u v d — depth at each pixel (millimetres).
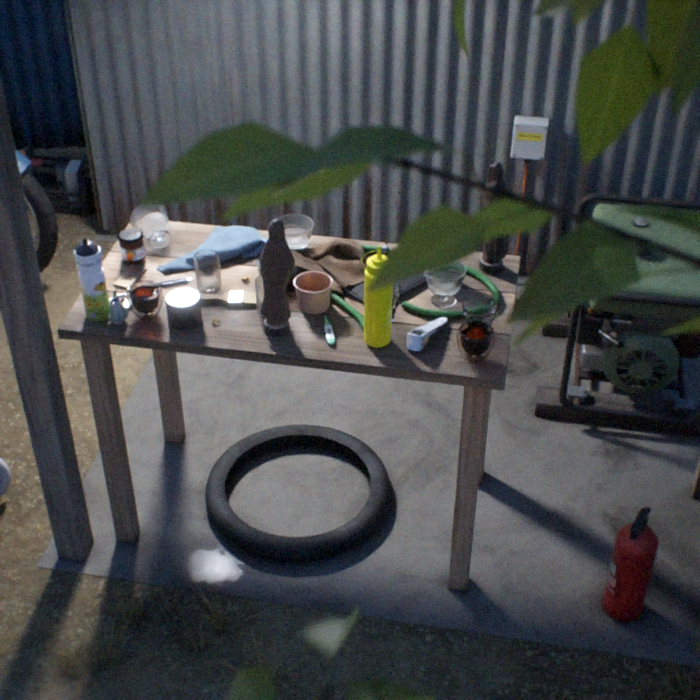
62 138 5089
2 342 3984
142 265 2955
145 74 4098
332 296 2811
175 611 3011
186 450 3522
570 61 3770
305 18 3851
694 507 3323
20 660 2882
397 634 2950
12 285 2579
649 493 3370
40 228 4041
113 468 3029
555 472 3443
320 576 3106
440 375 2588
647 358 3522
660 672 2854
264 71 4001
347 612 3005
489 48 3780
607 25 3660
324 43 3888
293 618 2992
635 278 389
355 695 396
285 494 3365
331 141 400
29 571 3124
